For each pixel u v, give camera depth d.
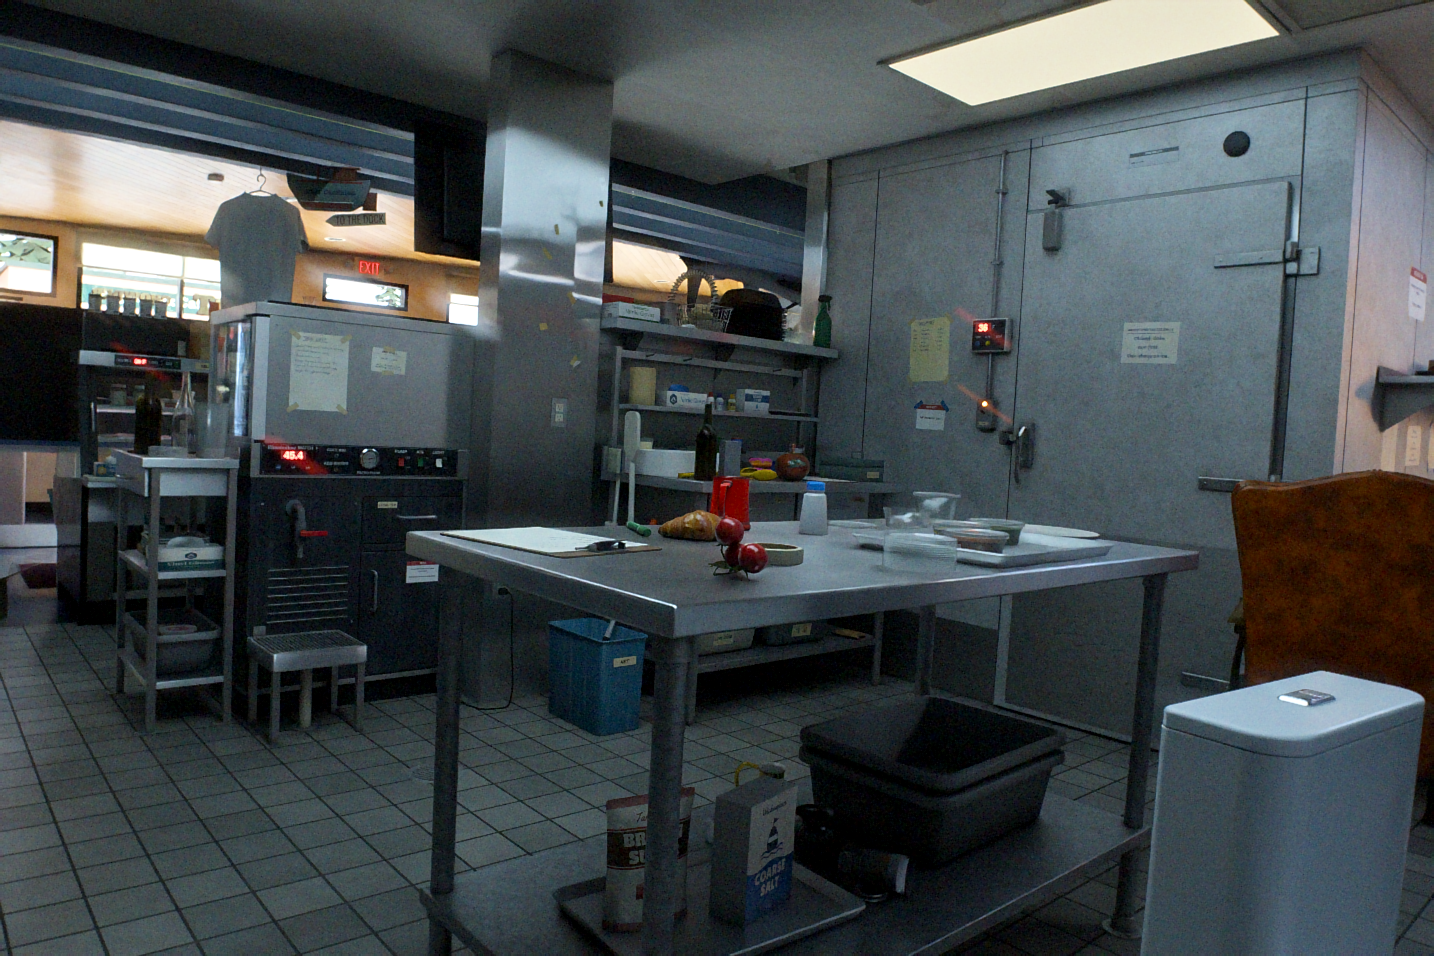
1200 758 0.988
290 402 3.275
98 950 1.821
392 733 3.238
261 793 2.653
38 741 2.913
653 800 1.200
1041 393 3.838
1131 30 3.034
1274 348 3.185
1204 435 3.357
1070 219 3.749
